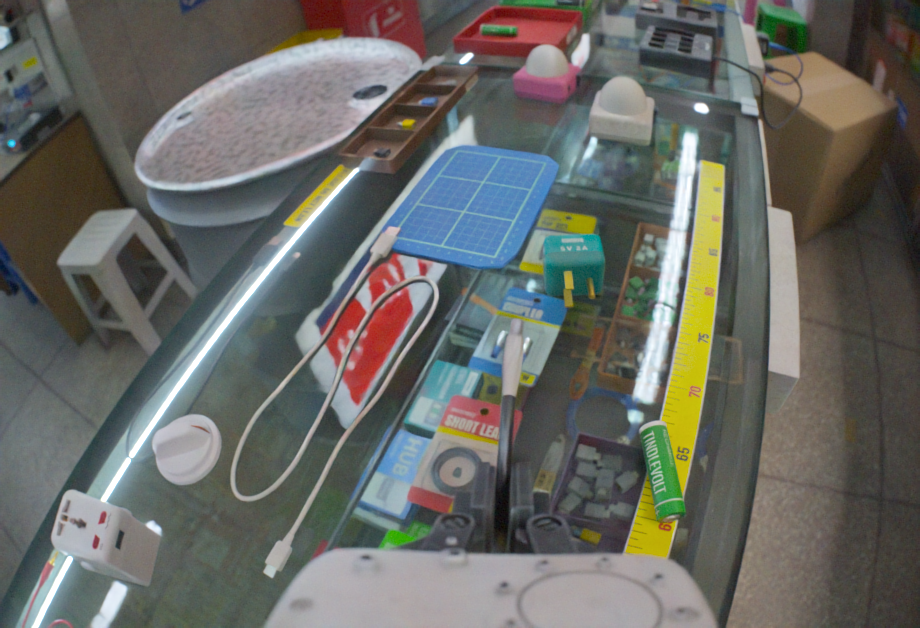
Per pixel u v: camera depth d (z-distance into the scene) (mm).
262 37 2149
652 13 787
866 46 2030
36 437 1544
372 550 127
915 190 1531
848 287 1551
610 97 535
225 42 1958
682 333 382
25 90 1467
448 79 717
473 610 98
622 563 117
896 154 1739
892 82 1746
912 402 1205
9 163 1415
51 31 1307
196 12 1748
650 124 530
